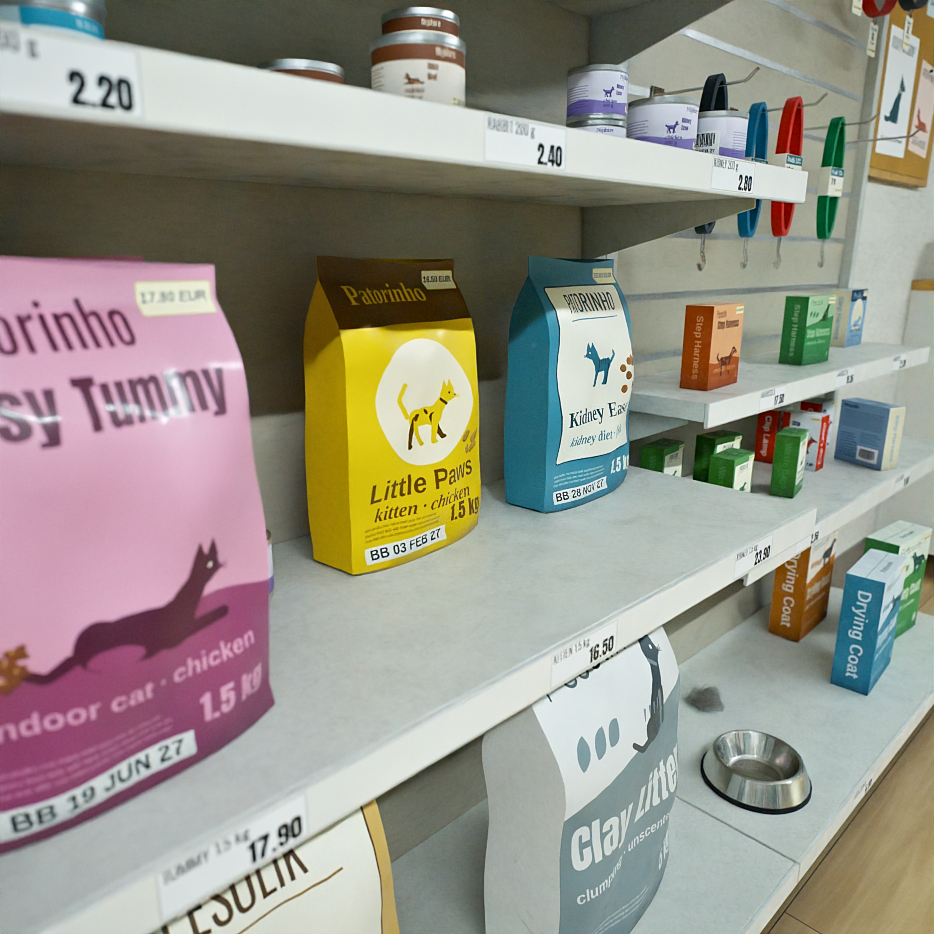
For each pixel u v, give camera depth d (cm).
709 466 116.6
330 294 69.0
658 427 113.6
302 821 45.2
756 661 160.2
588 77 87.7
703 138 84.5
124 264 42.2
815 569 166.9
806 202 158.9
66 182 62.2
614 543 83.3
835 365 140.5
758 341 155.6
